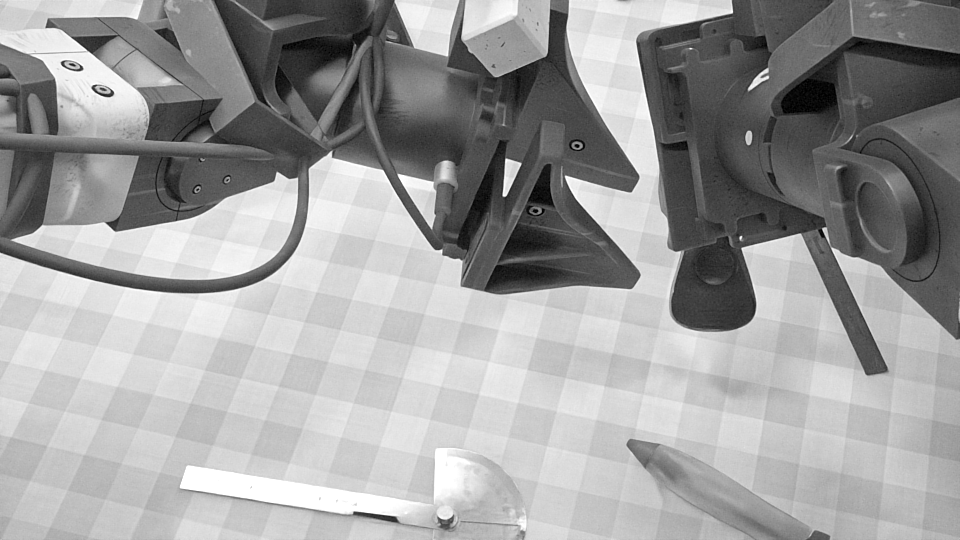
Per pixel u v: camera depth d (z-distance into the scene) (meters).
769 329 0.818
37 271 0.856
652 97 0.591
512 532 0.746
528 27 0.509
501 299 0.835
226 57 0.526
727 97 0.573
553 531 0.747
